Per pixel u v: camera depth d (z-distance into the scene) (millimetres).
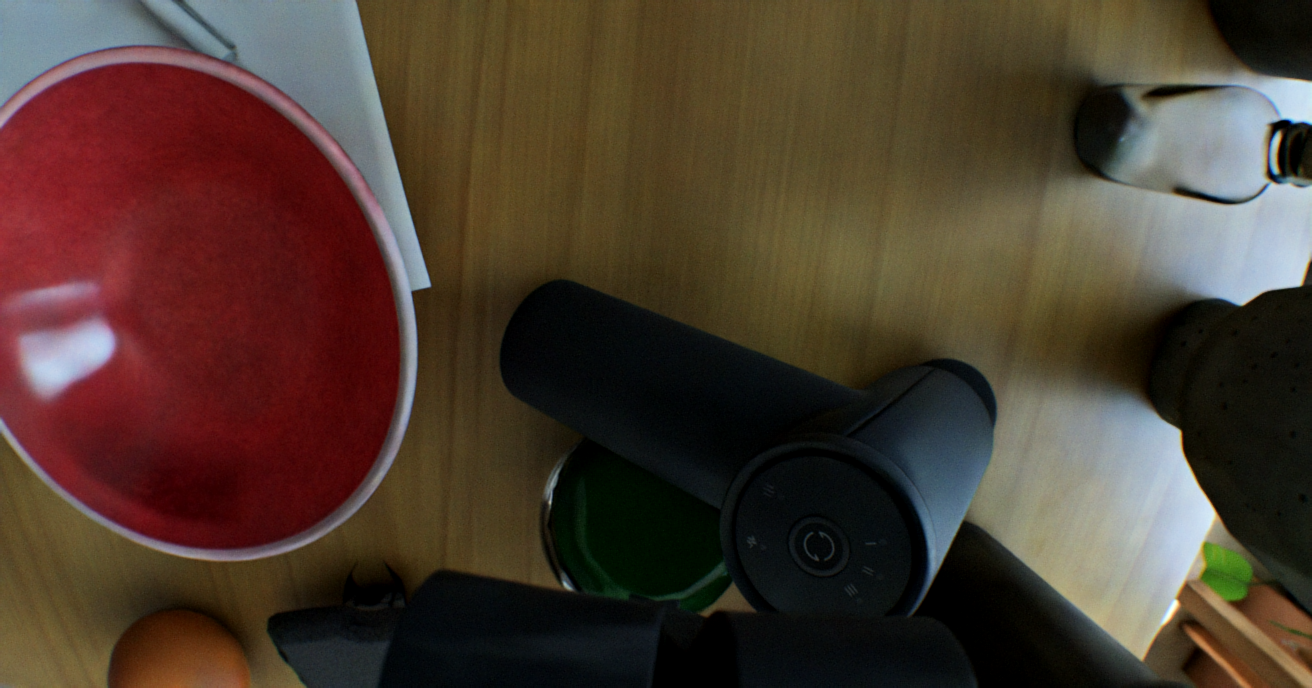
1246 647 799
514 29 196
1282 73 204
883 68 210
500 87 202
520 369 195
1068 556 300
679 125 211
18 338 159
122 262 183
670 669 68
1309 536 160
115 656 220
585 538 198
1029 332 251
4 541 239
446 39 194
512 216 216
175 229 188
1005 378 257
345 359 195
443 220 214
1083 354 258
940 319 245
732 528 141
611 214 220
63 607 254
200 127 158
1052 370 259
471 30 194
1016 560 246
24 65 175
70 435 170
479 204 214
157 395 194
